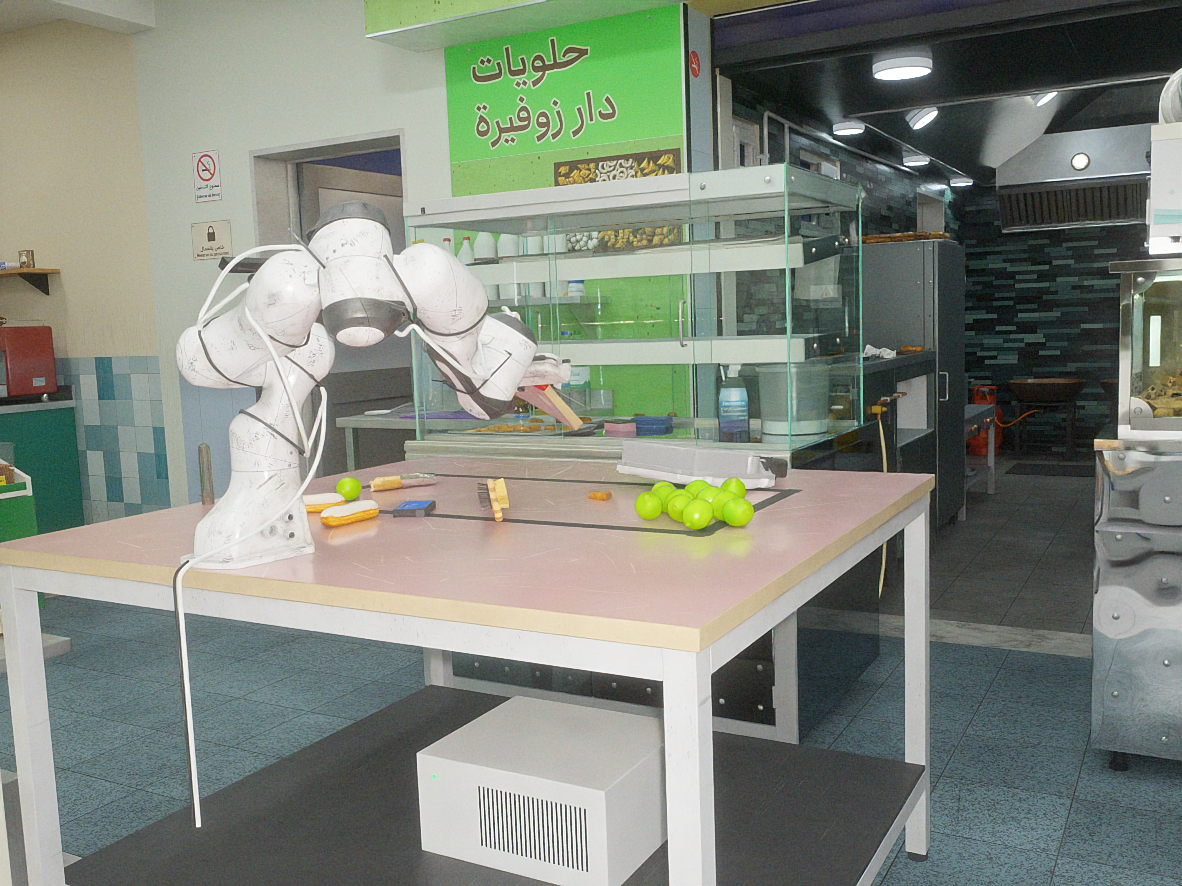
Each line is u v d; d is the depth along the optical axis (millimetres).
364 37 5100
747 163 5034
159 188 5884
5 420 6078
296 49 5308
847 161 6339
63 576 1894
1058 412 8884
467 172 4907
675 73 4368
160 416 6094
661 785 2117
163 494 6158
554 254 3429
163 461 6126
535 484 2486
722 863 2044
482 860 2066
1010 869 2439
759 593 1469
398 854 2124
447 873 2044
